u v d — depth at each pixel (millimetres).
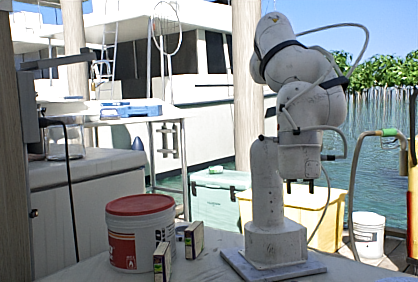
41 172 1201
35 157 1370
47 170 1215
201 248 1134
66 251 1270
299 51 791
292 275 951
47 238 1222
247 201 2873
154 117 3014
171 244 1074
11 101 1037
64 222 1261
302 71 776
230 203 3284
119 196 1415
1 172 1024
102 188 1361
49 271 1232
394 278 637
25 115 1066
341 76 755
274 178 987
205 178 3428
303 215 2612
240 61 3933
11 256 1052
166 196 1151
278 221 998
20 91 1055
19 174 1057
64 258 1266
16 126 1047
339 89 737
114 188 1398
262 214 997
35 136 1087
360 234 2735
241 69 3935
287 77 776
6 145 1031
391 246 2938
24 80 1062
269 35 839
